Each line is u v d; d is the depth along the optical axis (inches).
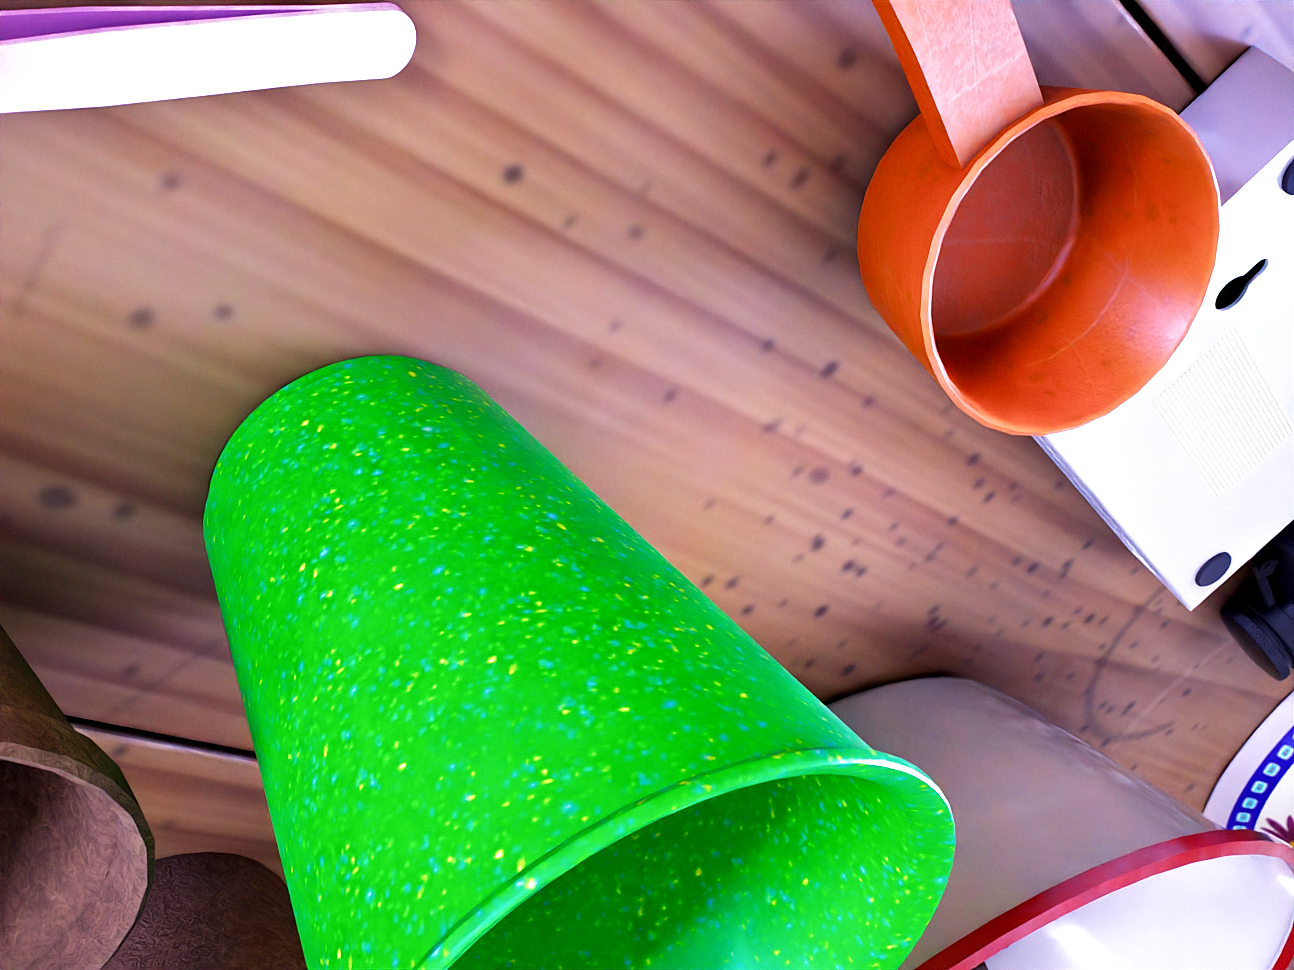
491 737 7.58
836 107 10.77
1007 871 13.21
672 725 7.50
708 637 8.25
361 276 9.79
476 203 9.86
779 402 12.37
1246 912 16.36
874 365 12.64
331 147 9.14
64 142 8.37
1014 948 18.58
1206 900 16.74
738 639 8.46
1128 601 17.08
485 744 7.56
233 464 9.79
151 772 11.61
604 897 10.02
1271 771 21.18
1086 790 14.25
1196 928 17.06
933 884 8.83
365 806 7.76
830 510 13.55
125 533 10.15
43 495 9.68
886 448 13.38
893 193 10.69
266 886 12.45
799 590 14.06
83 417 9.47
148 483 9.99
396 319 10.12
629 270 10.79
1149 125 10.60
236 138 8.82
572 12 9.34
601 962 9.82
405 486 8.99
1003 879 13.15
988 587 15.54
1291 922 16.14
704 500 12.67
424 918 7.19
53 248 8.71
